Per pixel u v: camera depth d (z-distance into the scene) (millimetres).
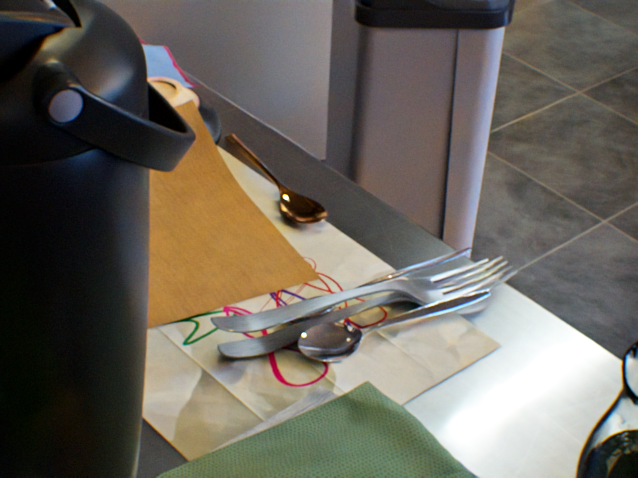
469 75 1805
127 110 528
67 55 508
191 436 719
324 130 2422
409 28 1754
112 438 625
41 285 544
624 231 2316
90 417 604
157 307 807
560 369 780
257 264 849
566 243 2276
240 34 2255
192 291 823
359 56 1788
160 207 897
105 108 506
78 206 529
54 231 530
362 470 672
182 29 2217
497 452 720
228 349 771
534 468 711
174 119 585
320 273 847
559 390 765
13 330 558
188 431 722
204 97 1028
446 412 746
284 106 2367
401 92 1817
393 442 688
